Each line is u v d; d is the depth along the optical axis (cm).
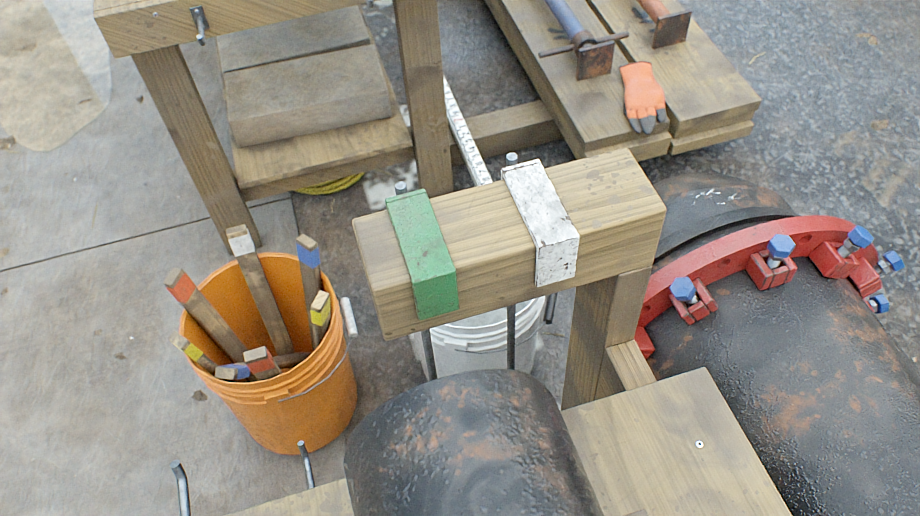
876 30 238.8
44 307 189.9
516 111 211.8
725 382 108.1
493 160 212.9
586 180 70.1
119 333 183.7
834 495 95.2
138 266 196.4
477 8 258.0
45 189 215.8
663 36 204.6
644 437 76.1
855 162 204.7
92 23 265.2
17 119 235.4
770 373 105.5
